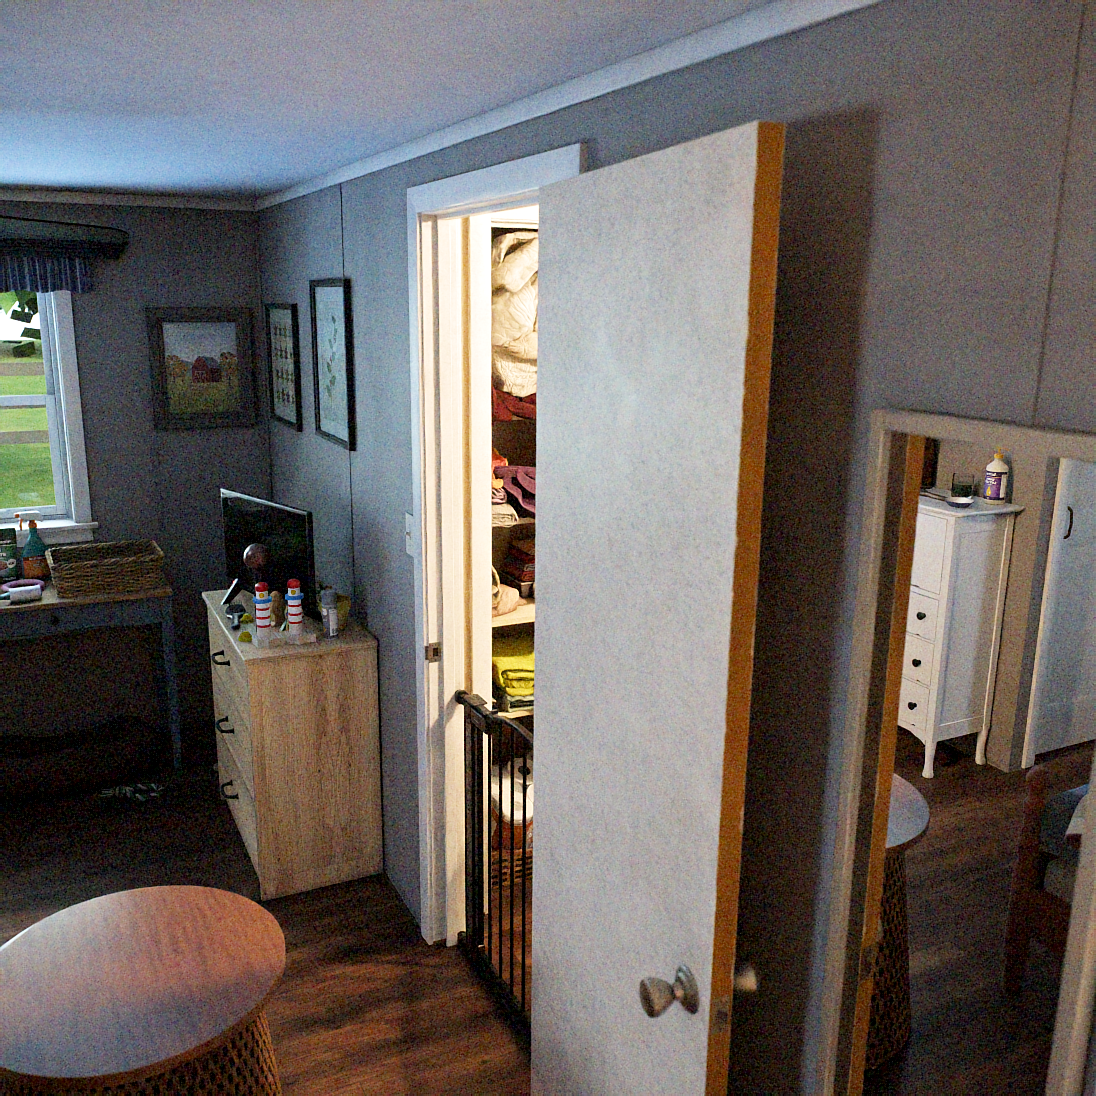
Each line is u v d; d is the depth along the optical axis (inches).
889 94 45.94
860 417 49.42
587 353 64.88
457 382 104.38
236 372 167.80
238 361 167.23
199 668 175.73
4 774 148.52
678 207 51.66
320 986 111.02
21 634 146.96
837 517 51.50
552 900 79.37
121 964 76.30
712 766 52.05
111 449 162.22
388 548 118.83
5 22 57.09
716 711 51.25
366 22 56.38
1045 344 40.12
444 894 116.77
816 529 52.97
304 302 142.79
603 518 64.09
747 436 47.37
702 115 58.26
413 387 104.21
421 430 103.98
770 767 58.32
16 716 164.43
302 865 127.79
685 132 59.85
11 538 155.87
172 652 156.71
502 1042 102.94
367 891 128.79
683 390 52.44
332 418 134.68
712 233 48.50
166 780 157.65
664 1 51.86
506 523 116.89
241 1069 74.19
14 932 119.88
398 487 113.44
